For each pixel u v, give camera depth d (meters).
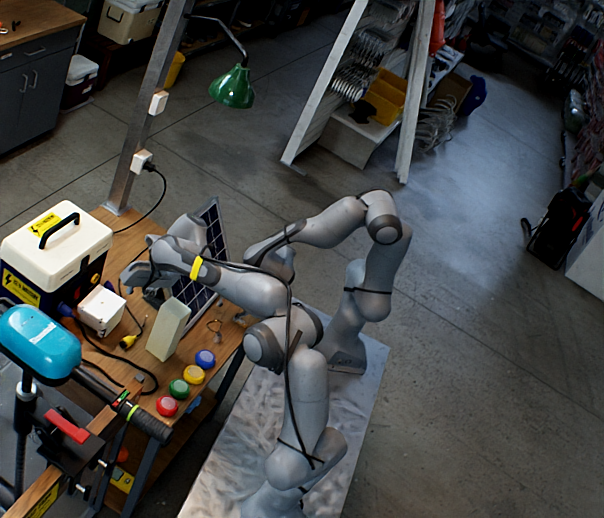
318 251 4.407
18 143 3.805
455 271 4.897
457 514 3.226
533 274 5.360
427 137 6.192
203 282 1.725
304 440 1.637
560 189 7.053
